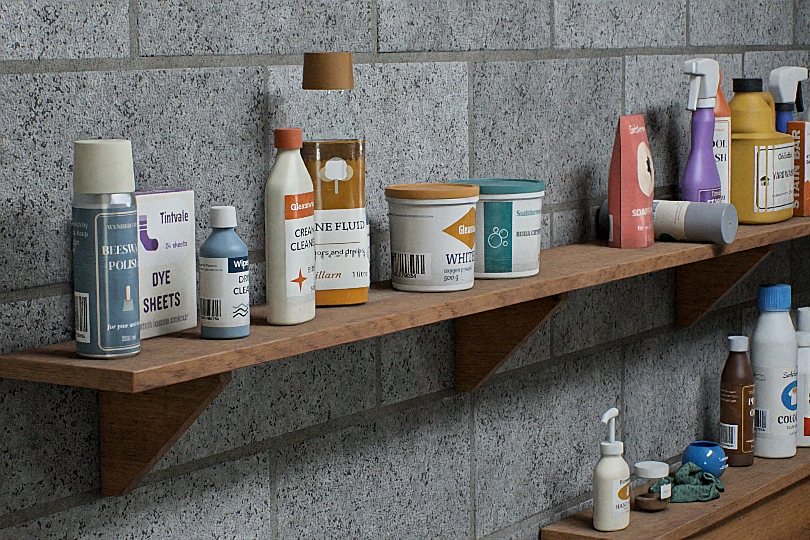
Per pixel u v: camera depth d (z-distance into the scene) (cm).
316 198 219.2
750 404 321.7
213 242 197.6
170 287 202.1
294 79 228.7
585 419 294.3
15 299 192.8
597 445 298.1
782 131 332.0
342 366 240.3
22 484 194.8
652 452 314.1
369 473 246.5
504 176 270.5
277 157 207.7
